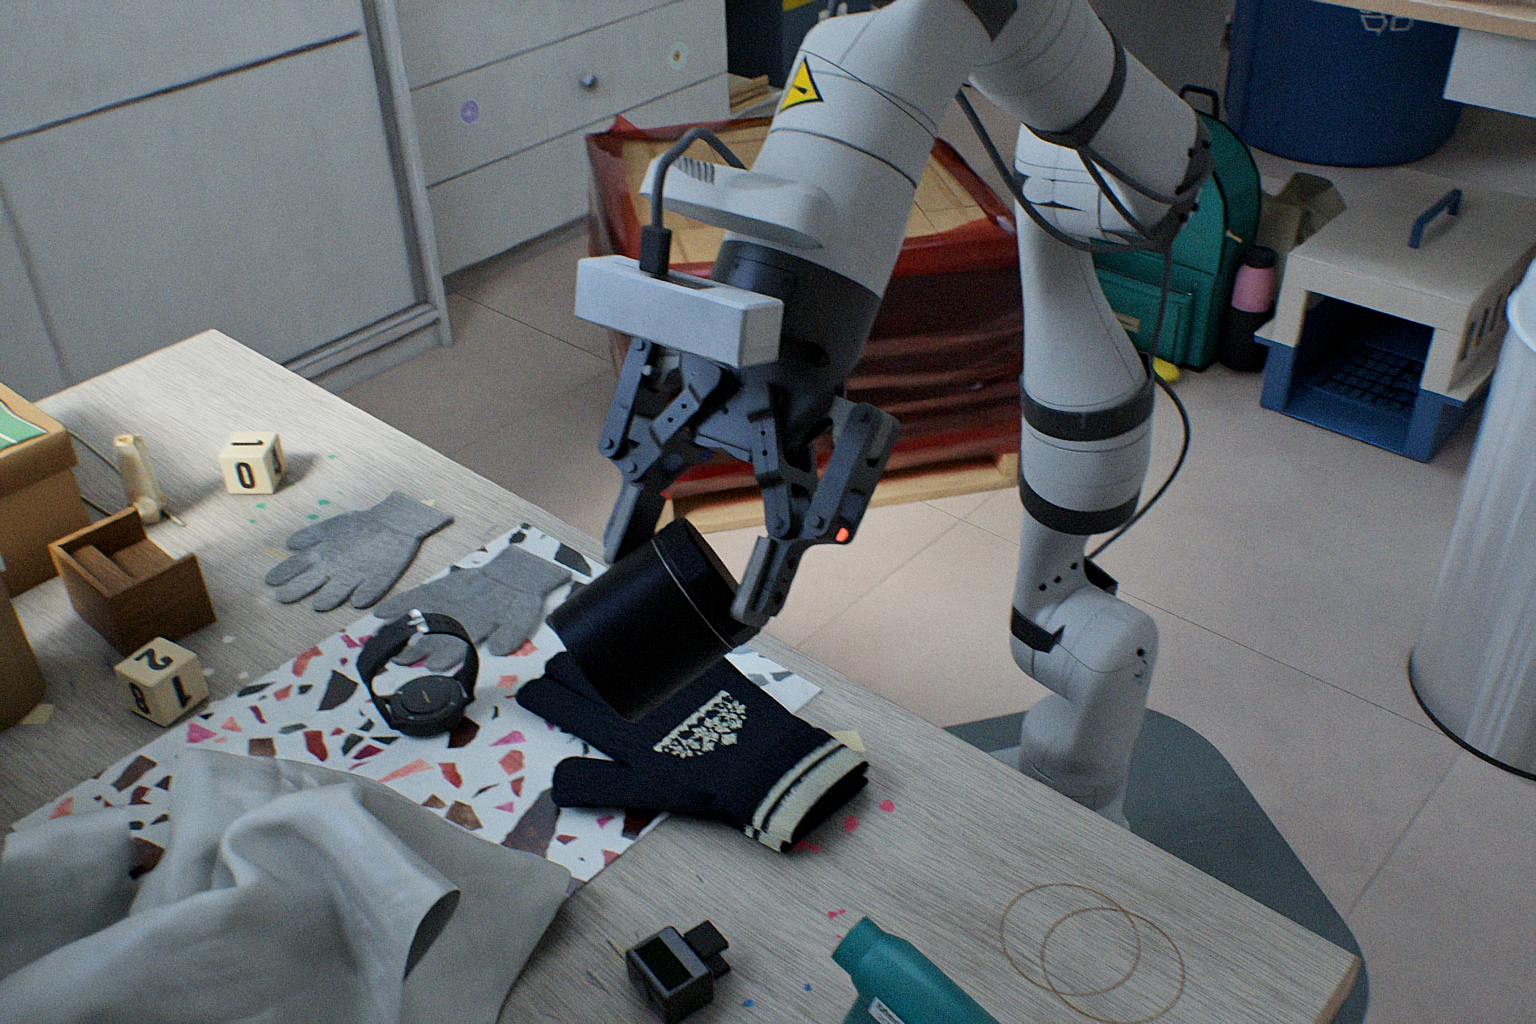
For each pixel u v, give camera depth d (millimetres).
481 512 1104
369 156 2610
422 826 731
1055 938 768
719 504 2363
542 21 2914
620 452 670
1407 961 1632
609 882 807
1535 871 1732
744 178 580
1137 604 2160
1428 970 1622
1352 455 2469
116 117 2241
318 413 1230
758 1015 735
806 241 579
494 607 998
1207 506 2359
